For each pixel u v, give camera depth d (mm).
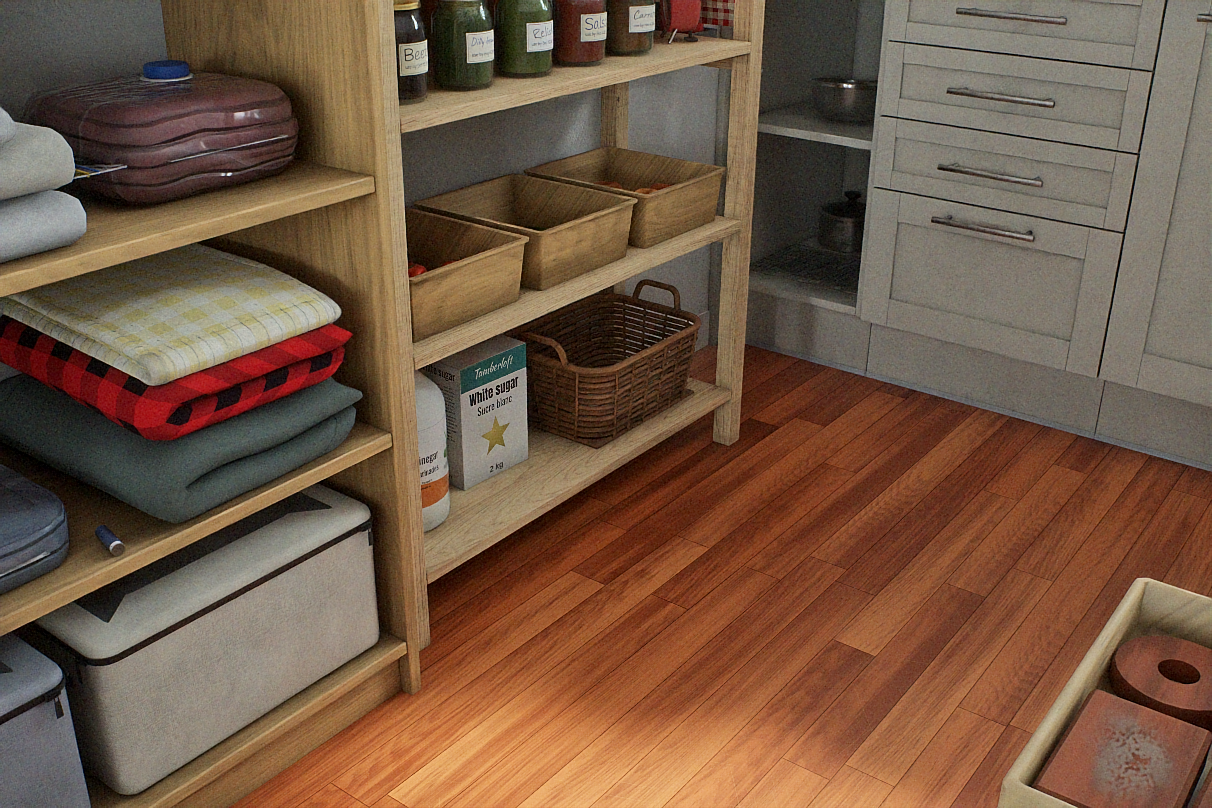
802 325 2754
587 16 1780
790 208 2933
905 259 2486
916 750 1587
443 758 1565
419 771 1542
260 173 1342
